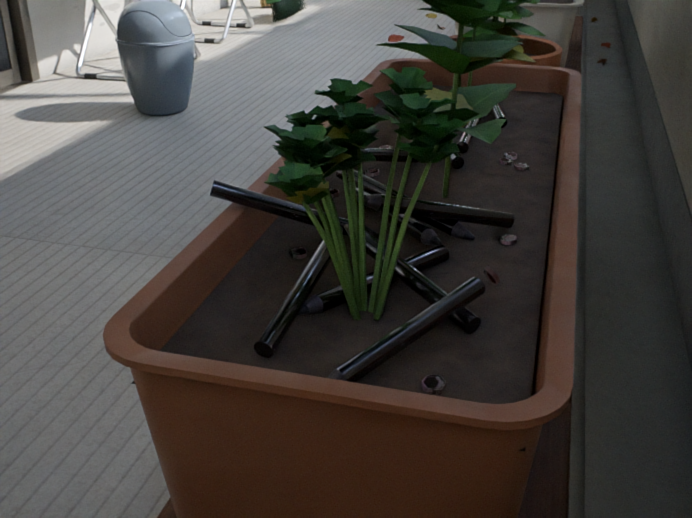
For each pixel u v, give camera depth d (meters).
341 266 0.432
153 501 0.810
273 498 0.394
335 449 0.364
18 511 0.799
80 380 1.001
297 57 2.698
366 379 0.390
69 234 1.399
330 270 0.494
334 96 0.431
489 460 0.343
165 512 0.514
